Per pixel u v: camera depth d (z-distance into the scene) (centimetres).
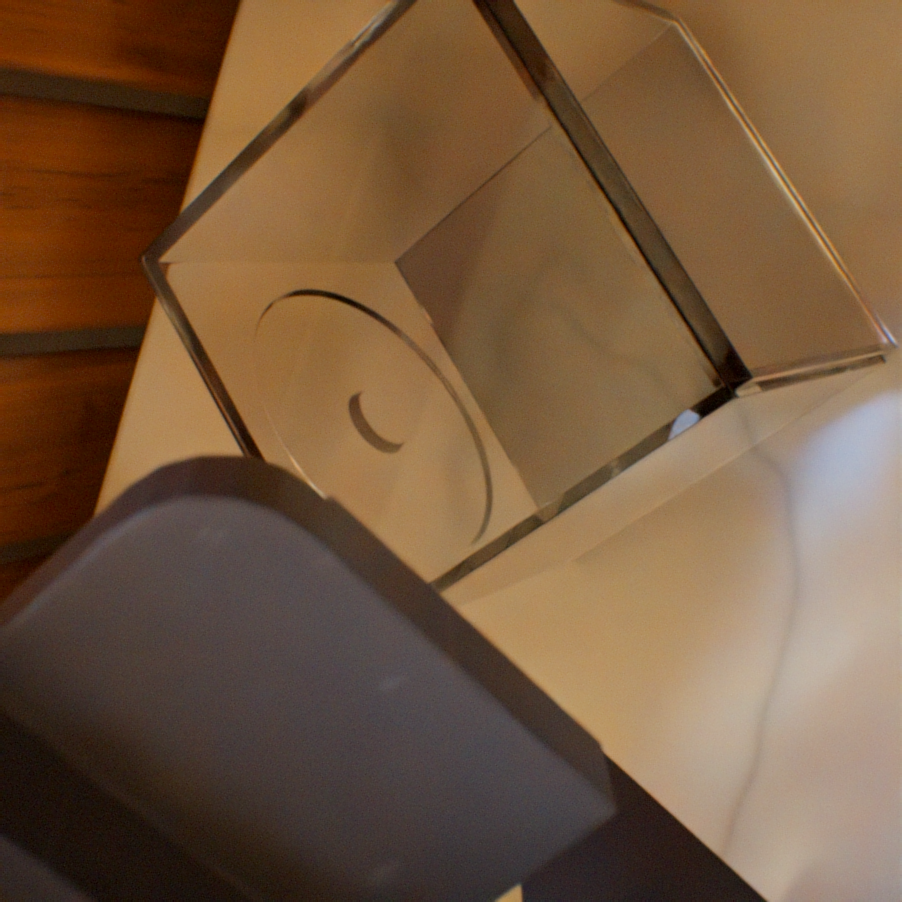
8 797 6.0
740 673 25.8
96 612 6.2
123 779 6.6
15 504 35.5
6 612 6.5
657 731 26.9
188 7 31.9
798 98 23.8
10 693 6.4
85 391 35.6
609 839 14.3
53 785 6.3
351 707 6.5
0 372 32.8
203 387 32.3
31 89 29.6
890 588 24.0
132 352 36.4
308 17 29.3
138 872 6.4
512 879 7.0
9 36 28.3
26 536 36.5
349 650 6.4
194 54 32.8
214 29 33.0
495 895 7.1
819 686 24.9
